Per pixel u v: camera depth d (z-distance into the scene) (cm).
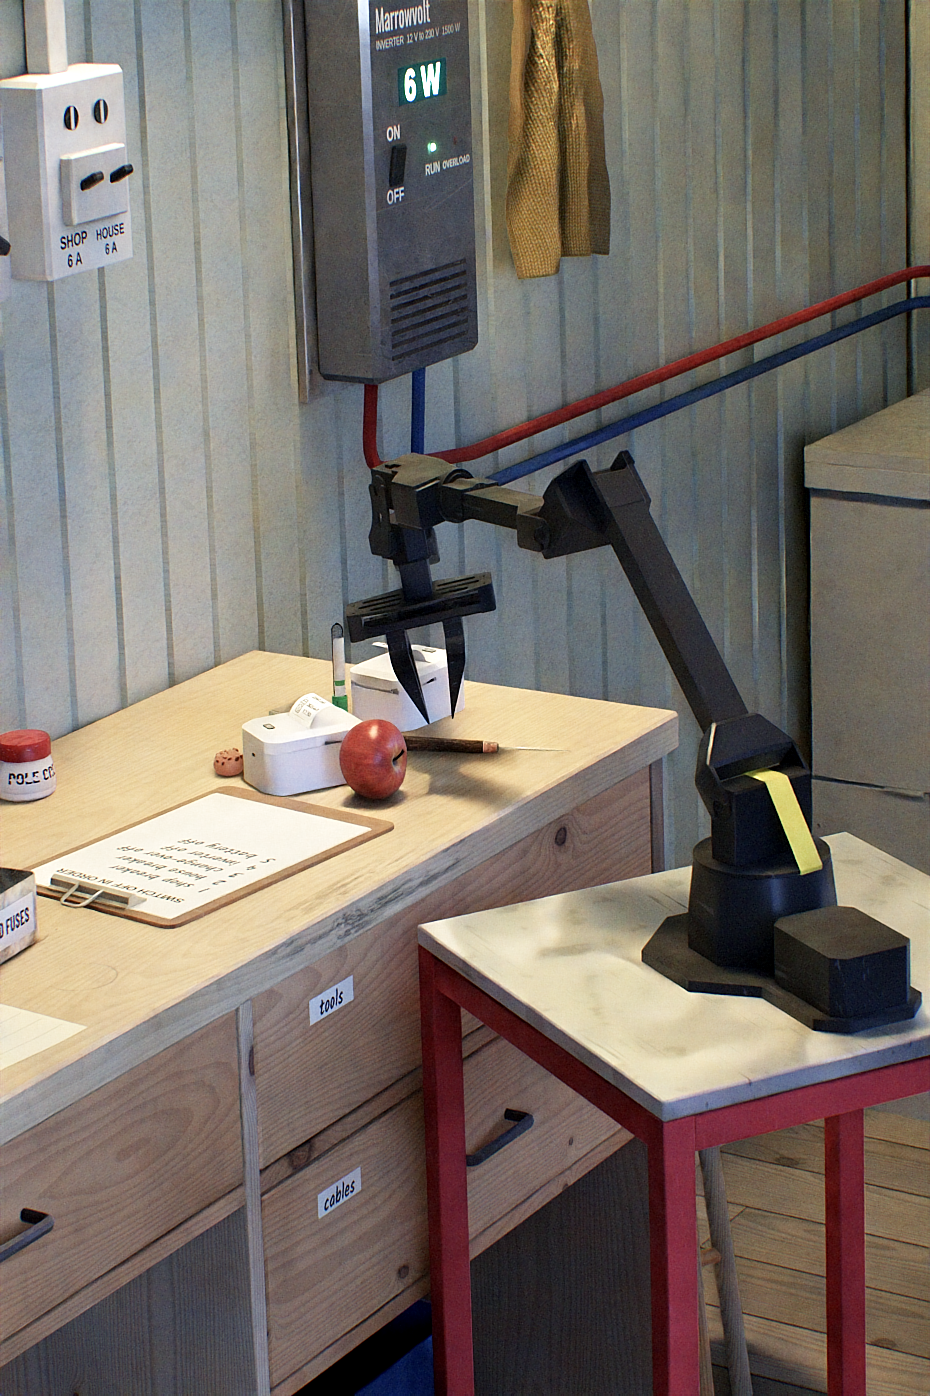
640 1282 385.3
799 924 308.5
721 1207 431.6
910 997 305.1
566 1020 306.3
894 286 535.0
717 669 320.1
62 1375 332.4
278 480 403.9
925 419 516.4
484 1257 396.3
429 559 366.1
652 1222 293.5
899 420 516.5
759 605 507.1
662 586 322.4
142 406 381.3
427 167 405.2
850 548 503.8
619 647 473.9
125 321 377.5
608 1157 384.3
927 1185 495.2
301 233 400.6
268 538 403.2
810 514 506.2
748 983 309.8
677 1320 293.6
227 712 378.7
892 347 536.3
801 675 520.3
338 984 324.7
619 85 462.0
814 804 515.4
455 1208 334.1
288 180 400.3
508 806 345.2
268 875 328.0
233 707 380.3
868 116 522.5
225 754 357.7
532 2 428.4
